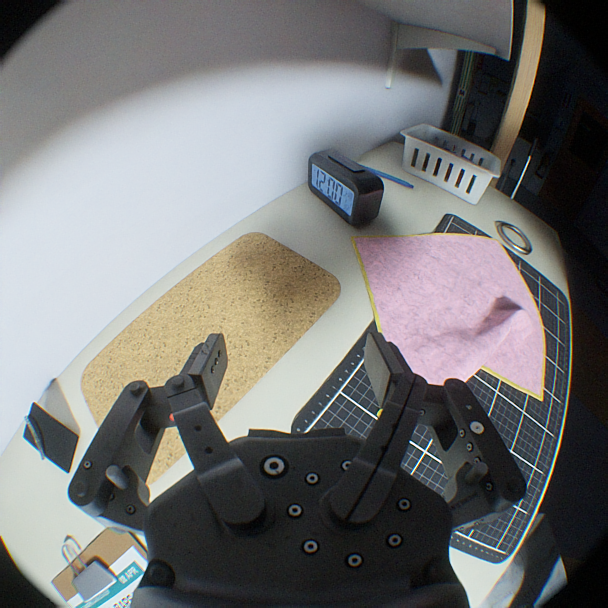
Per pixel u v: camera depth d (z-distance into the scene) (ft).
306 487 0.174
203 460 0.175
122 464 0.181
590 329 3.874
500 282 0.934
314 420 0.654
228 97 0.696
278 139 1.029
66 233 0.528
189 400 0.260
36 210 0.399
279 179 1.215
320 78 0.925
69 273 0.599
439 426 0.283
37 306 0.524
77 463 0.507
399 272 0.959
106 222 0.638
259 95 0.783
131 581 0.284
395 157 1.692
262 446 0.214
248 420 0.659
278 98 0.858
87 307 0.720
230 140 0.843
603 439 2.061
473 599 0.223
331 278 0.938
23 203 0.349
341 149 1.468
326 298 0.886
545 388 0.636
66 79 0.241
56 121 0.305
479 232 1.155
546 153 6.503
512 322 0.725
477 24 0.381
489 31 0.390
